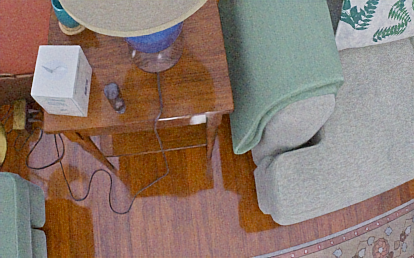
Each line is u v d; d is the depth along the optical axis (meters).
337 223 1.219
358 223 1.208
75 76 0.750
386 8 0.844
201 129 1.246
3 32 1.373
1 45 1.346
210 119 0.933
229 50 1.104
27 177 1.329
